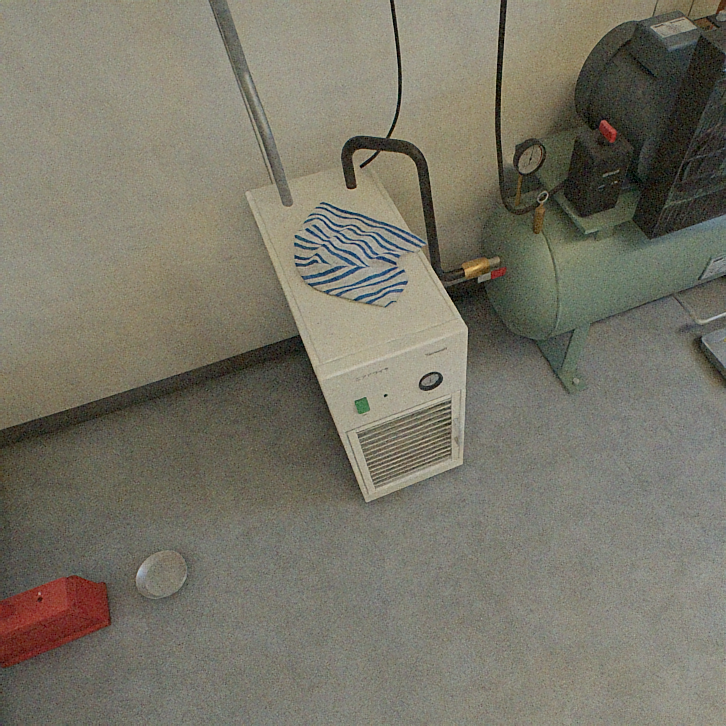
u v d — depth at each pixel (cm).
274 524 124.6
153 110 88.5
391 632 113.3
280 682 108.4
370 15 90.2
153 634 112.7
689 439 136.5
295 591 117.2
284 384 143.6
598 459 133.5
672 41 87.0
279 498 127.8
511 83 110.3
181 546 121.9
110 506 126.4
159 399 141.0
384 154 111.3
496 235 112.9
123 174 94.3
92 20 77.6
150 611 114.9
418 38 96.1
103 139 89.1
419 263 91.6
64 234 98.6
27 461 131.9
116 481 129.5
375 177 102.7
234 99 91.8
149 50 82.4
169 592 116.5
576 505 127.6
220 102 91.3
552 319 114.2
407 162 115.1
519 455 133.9
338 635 112.9
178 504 126.8
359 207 98.5
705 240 116.0
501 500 128.0
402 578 118.8
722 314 138.2
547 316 113.6
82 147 88.9
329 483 129.8
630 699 107.5
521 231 107.0
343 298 87.6
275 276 125.2
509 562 120.8
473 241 142.7
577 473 131.6
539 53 107.7
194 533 123.4
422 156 92.9
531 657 111.1
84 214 97.1
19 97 81.2
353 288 87.1
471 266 111.4
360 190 100.8
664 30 88.5
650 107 91.2
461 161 120.5
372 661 110.5
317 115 99.4
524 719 105.6
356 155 108.9
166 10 79.6
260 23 85.0
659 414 140.1
